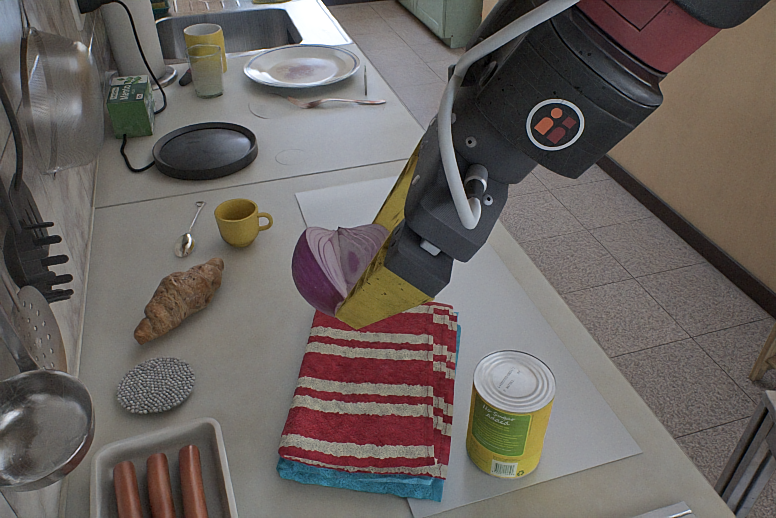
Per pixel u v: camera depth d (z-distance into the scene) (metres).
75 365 0.743
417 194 0.308
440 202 0.306
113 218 0.993
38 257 0.535
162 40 1.797
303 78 1.406
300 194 1.040
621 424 0.674
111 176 1.094
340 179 1.080
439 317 0.768
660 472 0.630
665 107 2.425
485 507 0.602
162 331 0.769
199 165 1.090
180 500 0.606
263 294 0.847
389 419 0.645
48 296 0.559
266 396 0.710
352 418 0.648
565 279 2.270
